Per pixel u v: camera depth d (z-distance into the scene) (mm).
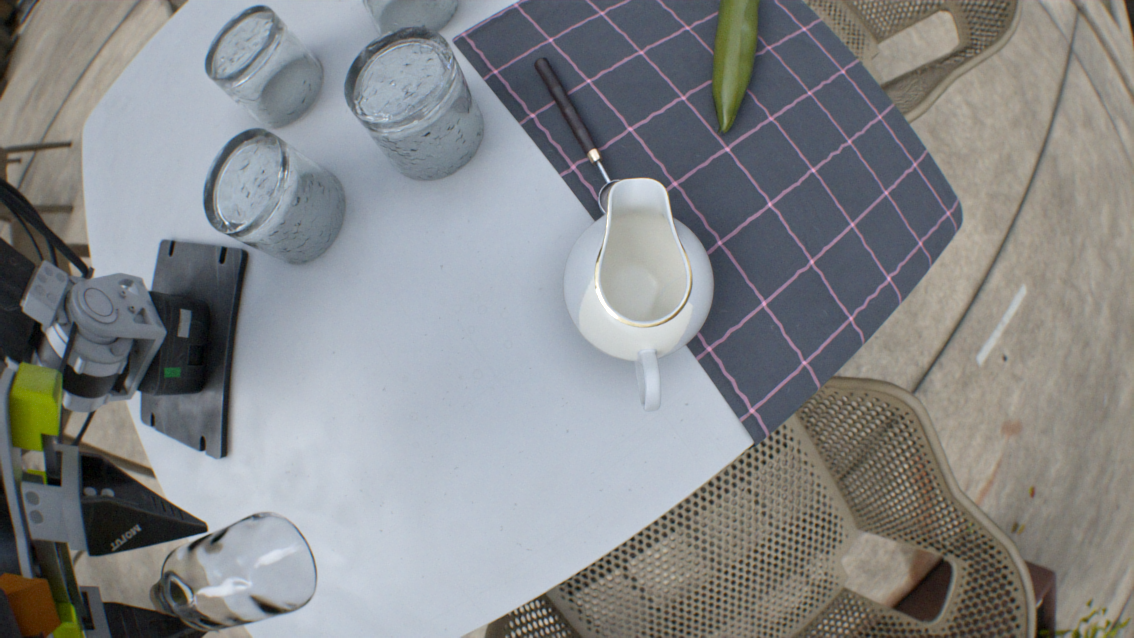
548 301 314
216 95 338
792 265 317
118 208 324
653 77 335
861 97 337
